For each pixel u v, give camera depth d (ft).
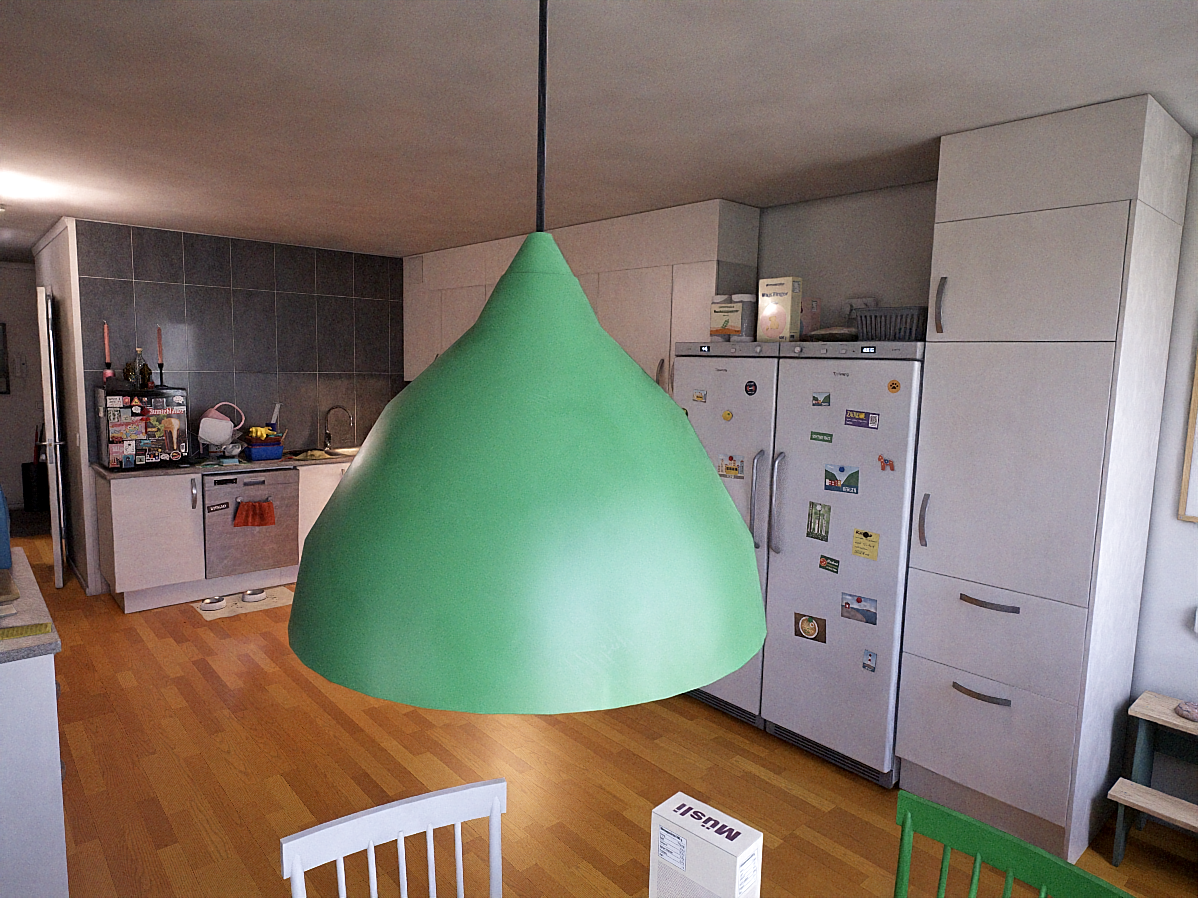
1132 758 9.178
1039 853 4.209
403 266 20.283
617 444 1.435
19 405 24.371
